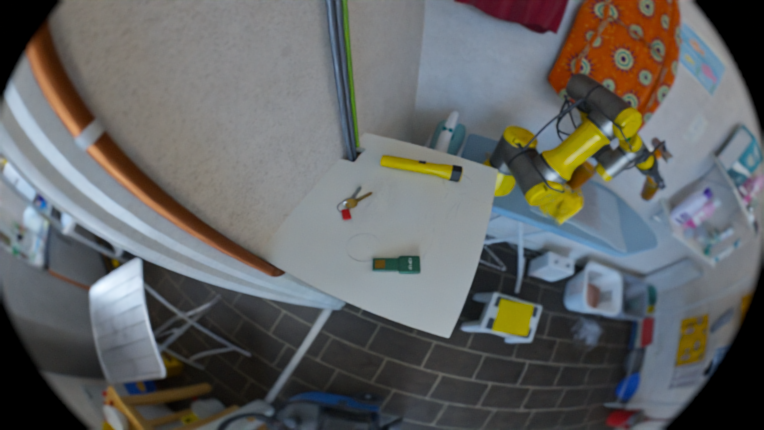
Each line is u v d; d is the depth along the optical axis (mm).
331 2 177
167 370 588
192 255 189
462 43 534
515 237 933
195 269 197
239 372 810
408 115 813
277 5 144
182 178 163
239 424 393
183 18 77
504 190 541
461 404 708
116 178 83
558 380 675
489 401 692
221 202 224
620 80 295
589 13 200
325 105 332
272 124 250
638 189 547
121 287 452
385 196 398
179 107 129
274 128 257
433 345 981
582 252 1086
